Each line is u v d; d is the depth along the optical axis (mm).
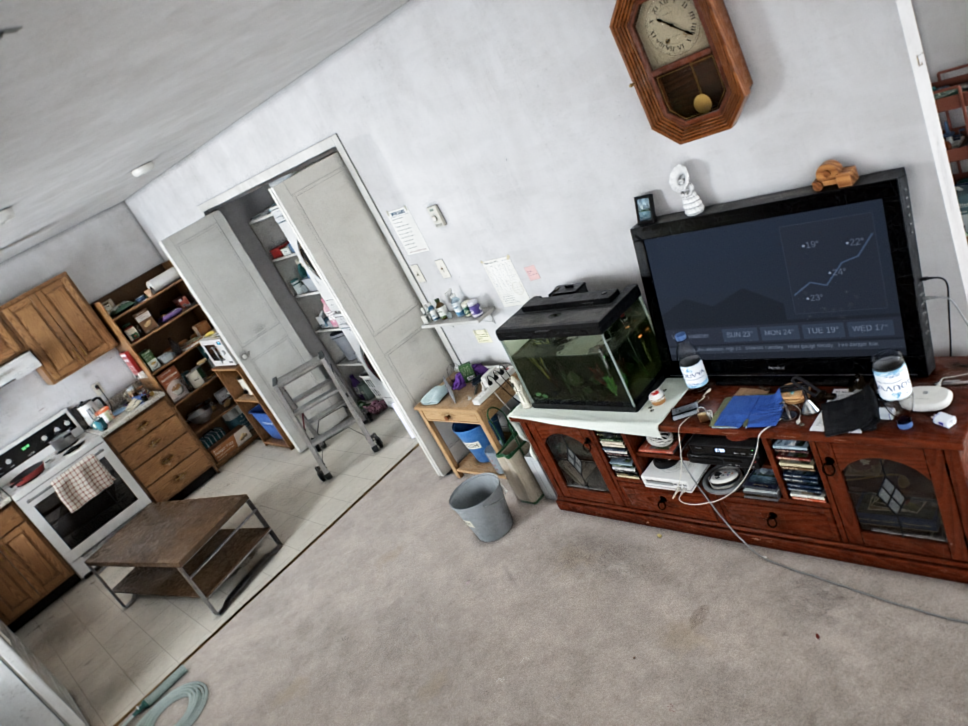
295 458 6016
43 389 6153
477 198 3565
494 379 3933
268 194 6095
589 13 2616
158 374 6436
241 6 1628
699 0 2241
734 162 2592
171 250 5373
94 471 5748
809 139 2375
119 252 6569
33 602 5571
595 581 3138
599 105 2815
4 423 5962
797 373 2641
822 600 2529
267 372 5840
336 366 6400
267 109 4280
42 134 1853
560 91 2892
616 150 2885
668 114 2540
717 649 2555
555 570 3320
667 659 2615
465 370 4204
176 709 3715
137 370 6340
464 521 3731
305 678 3462
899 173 2201
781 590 2647
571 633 2939
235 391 6431
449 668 3082
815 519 2609
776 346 2670
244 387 6263
